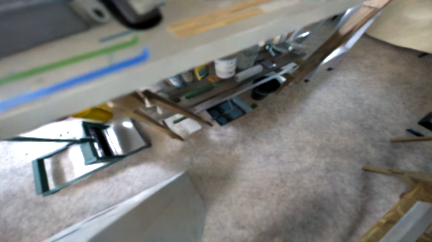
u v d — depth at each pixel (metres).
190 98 0.678
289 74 0.795
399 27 1.128
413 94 0.997
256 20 0.204
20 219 0.674
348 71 1.129
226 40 0.188
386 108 0.943
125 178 0.757
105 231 0.229
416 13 1.014
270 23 0.202
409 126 0.873
